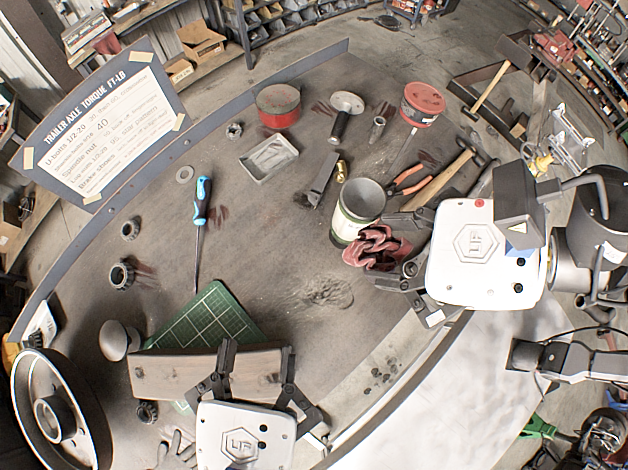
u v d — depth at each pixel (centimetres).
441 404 38.3
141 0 91.1
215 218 52.5
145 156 49.0
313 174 55.9
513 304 14.6
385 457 35.2
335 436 98.4
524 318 42.9
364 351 44.6
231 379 34.4
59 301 45.6
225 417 18.9
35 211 119.8
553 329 41.4
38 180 29.3
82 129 31.8
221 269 49.3
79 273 48.2
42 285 41.9
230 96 174.8
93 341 43.3
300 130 59.7
